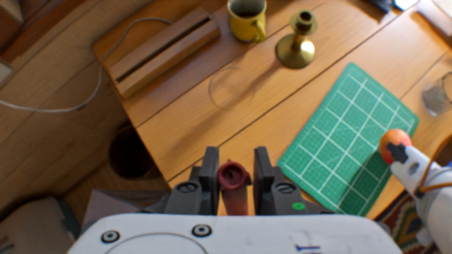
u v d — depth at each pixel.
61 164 1.077
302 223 0.076
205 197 0.116
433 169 0.244
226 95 0.578
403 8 0.568
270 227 0.074
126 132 1.161
